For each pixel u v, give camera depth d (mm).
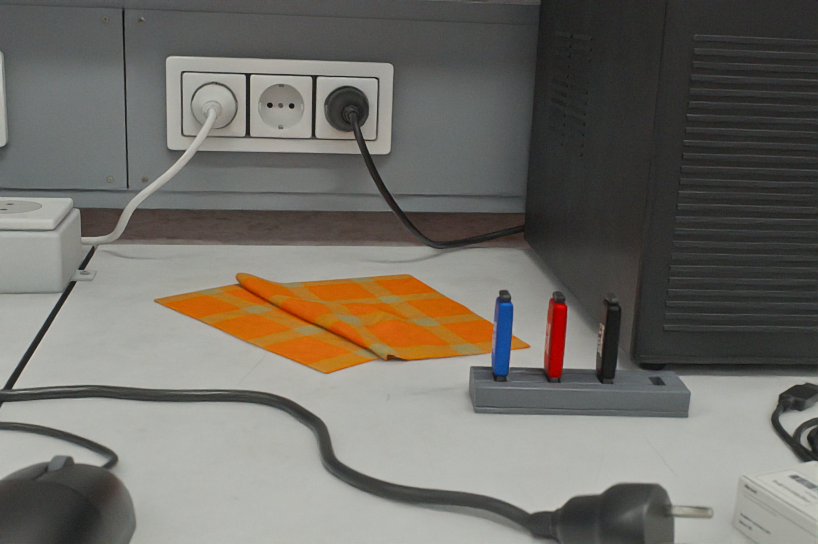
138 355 627
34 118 865
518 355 657
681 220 602
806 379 636
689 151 592
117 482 417
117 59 862
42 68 855
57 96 863
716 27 575
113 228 968
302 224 994
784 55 582
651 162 592
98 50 858
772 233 609
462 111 917
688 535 439
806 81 587
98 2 850
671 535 412
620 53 652
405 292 784
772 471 446
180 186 898
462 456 507
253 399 559
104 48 858
